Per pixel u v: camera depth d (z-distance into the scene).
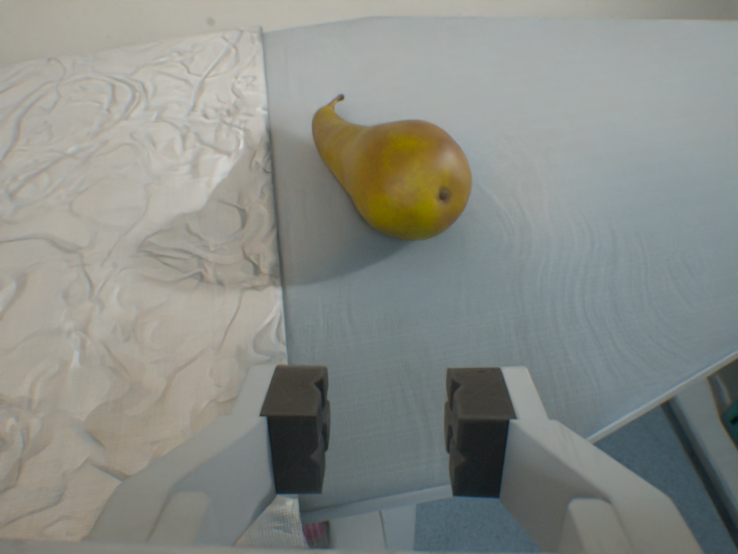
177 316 0.263
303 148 0.342
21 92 0.404
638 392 0.226
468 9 0.492
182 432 0.225
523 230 0.287
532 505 0.082
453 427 0.090
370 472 0.212
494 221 0.292
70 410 0.234
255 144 0.344
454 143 0.255
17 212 0.319
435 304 0.260
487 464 0.088
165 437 0.224
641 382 0.228
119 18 0.447
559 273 0.267
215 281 0.275
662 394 0.237
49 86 0.407
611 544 0.061
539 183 0.308
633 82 0.365
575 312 0.252
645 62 0.379
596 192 0.301
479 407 0.086
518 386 0.091
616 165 0.314
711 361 0.235
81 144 0.357
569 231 0.284
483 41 0.410
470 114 0.353
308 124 0.358
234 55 0.416
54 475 0.216
